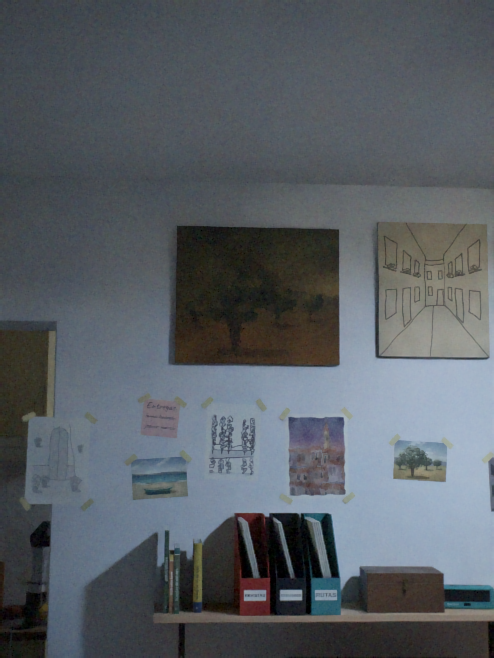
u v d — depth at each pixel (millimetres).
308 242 3356
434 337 3354
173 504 3241
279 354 3306
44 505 5640
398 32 2128
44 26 2110
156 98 2553
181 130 2818
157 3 1994
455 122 2729
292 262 3344
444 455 3328
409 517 3297
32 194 3320
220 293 3313
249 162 3140
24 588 5580
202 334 3293
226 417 3286
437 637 3260
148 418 3265
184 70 2357
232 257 3330
